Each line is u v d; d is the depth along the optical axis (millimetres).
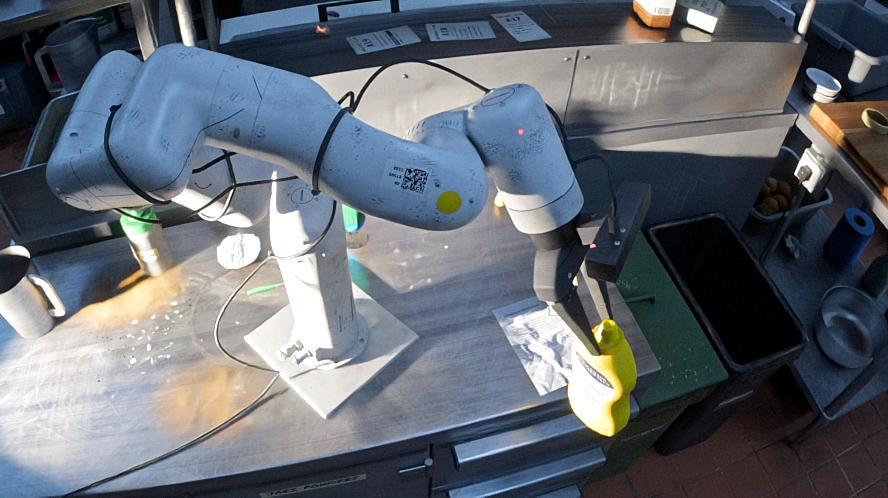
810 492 1632
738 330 1601
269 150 506
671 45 1176
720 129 1405
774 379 1932
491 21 1177
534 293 1057
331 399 895
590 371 716
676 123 1358
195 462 820
